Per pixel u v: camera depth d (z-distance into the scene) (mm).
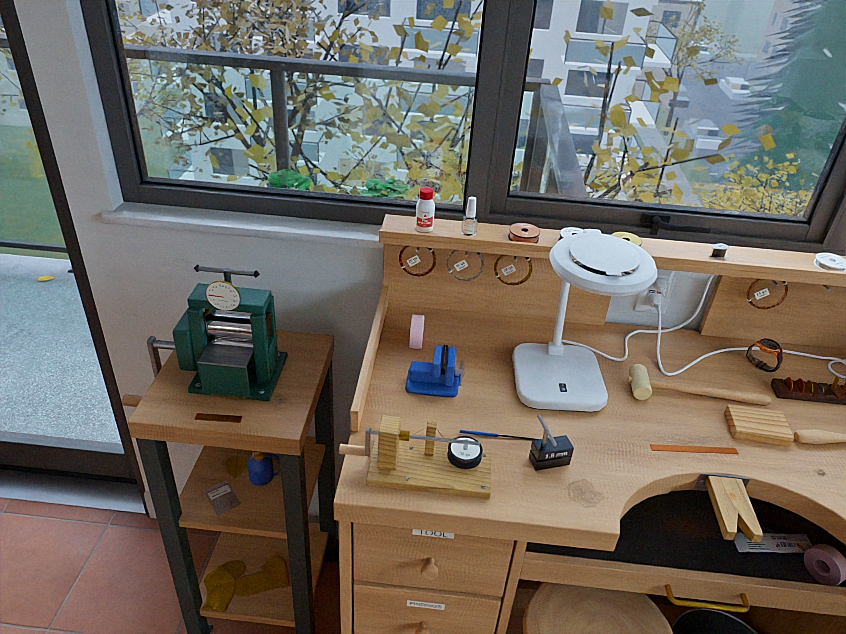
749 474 1138
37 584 1863
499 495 1071
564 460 1121
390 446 1052
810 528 1323
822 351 1443
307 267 1508
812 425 1248
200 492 1561
